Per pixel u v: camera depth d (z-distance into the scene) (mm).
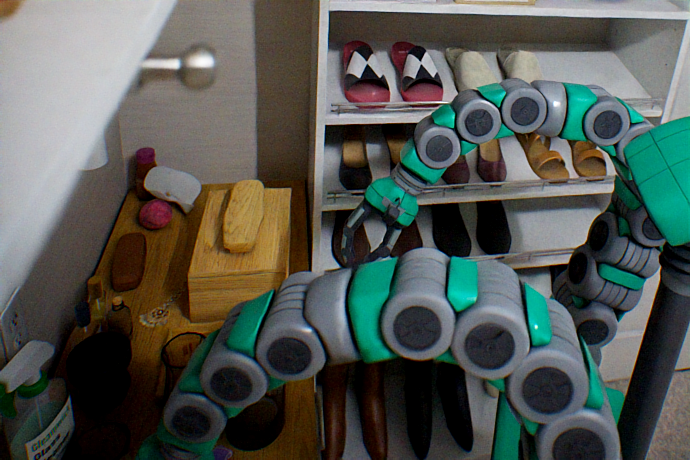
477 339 597
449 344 606
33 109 243
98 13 350
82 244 1270
